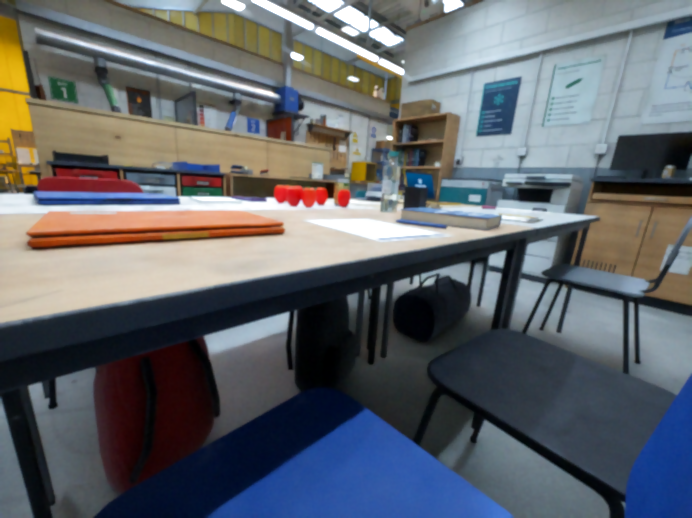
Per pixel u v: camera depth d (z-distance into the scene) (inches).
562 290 107.93
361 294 55.14
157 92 179.03
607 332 75.76
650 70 103.02
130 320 8.68
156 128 96.34
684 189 99.63
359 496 14.53
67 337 7.78
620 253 98.45
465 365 26.04
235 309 12.48
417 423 42.66
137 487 14.33
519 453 38.71
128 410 27.82
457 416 44.44
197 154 106.11
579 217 59.60
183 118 179.12
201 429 35.59
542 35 123.44
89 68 157.62
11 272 10.29
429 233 25.13
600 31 109.30
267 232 19.93
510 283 39.51
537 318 81.85
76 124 83.69
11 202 29.48
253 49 511.39
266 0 166.11
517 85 132.05
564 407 21.55
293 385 49.06
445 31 151.96
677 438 8.10
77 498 30.32
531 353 28.68
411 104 159.16
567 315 85.20
